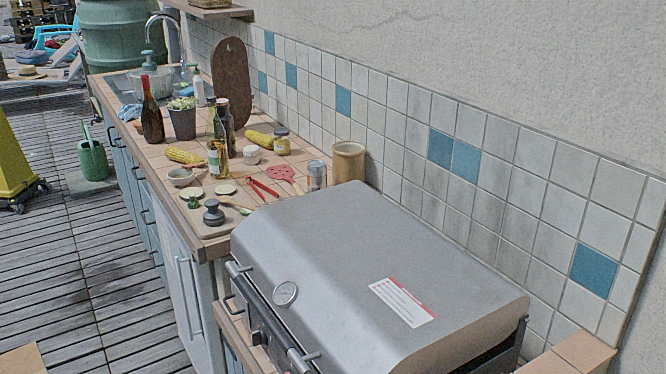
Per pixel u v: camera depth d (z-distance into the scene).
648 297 0.971
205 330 1.621
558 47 1.009
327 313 1.007
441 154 1.360
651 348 0.990
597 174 0.974
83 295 2.556
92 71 3.332
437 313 0.972
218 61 1.958
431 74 1.357
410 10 1.364
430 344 0.900
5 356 2.170
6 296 2.539
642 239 0.925
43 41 6.193
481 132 1.214
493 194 1.232
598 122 0.975
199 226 1.438
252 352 1.298
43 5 8.438
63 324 2.364
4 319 2.386
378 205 1.350
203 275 1.525
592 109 0.979
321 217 1.294
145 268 2.767
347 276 1.076
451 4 1.230
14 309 2.452
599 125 0.975
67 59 6.150
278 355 1.179
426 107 1.365
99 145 3.573
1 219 3.225
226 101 1.815
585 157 0.988
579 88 0.992
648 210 0.902
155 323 2.381
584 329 1.092
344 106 1.731
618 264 0.982
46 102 5.430
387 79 1.486
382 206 1.345
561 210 1.068
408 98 1.422
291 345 0.972
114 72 3.052
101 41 3.174
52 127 4.743
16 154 3.328
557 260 1.110
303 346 1.036
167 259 1.947
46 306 2.476
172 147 1.875
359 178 1.640
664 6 0.817
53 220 3.215
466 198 1.318
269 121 2.265
